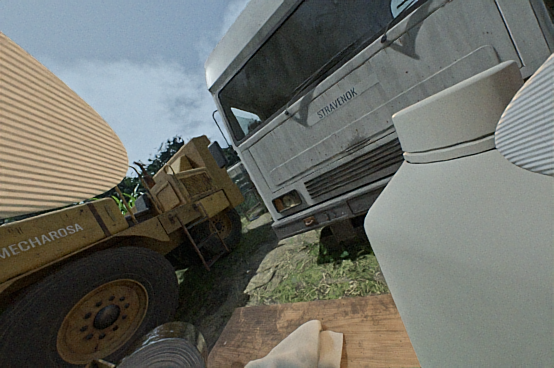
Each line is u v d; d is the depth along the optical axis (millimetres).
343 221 1420
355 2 1631
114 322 1559
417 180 70
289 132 1380
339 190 1347
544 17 754
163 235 2056
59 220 1444
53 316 1239
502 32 813
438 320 79
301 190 1479
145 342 202
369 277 1195
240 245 3608
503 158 50
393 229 82
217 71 1648
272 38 1503
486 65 861
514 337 56
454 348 78
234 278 2321
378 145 1156
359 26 2071
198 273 3195
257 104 2609
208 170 3383
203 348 228
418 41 940
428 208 67
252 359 243
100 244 1687
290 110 1328
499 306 56
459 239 60
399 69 1005
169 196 2756
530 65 806
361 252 1472
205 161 3397
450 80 929
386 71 1032
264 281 1860
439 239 65
